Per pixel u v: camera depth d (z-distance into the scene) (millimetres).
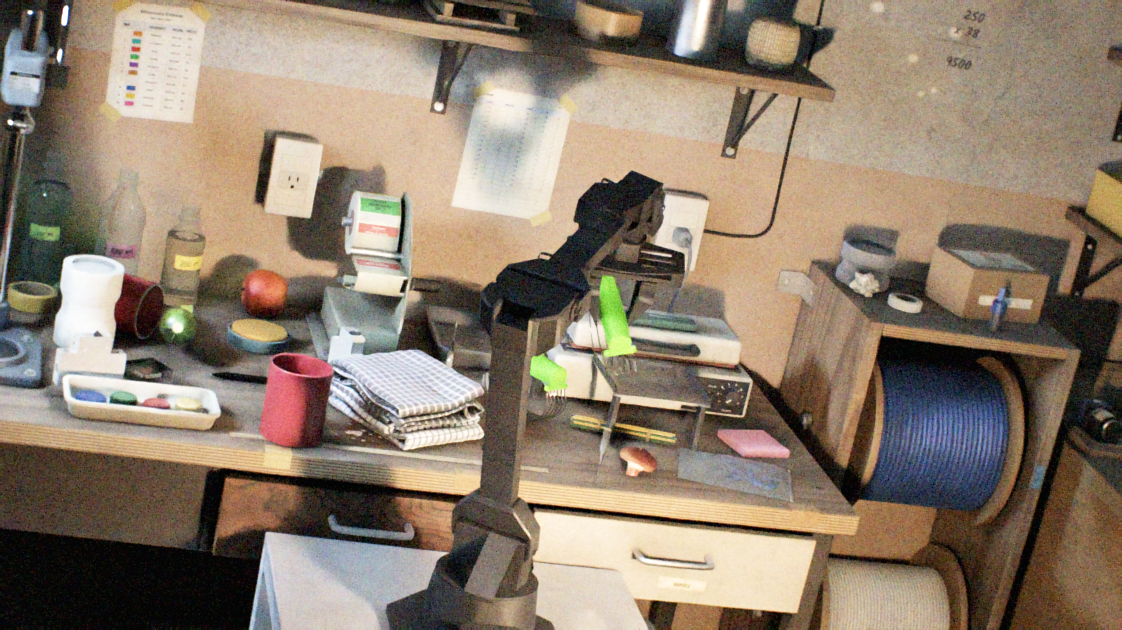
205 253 3300
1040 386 3377
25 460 2751
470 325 3387
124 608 3470
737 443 3119
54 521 2786
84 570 3434
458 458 2876
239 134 3248
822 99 3195
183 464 2795
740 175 3426
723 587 2974
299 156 3236
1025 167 3518
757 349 3533
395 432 2875
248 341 3088
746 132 3349
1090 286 3616
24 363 2835
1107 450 3426
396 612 2617
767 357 3541
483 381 3160
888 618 3455
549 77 3312
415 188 3330
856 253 3370
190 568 3469
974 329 3298
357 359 2957
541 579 2814
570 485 2869
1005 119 3483
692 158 3401
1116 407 3670
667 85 3353
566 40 3125
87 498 2784
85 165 3217
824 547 3014
